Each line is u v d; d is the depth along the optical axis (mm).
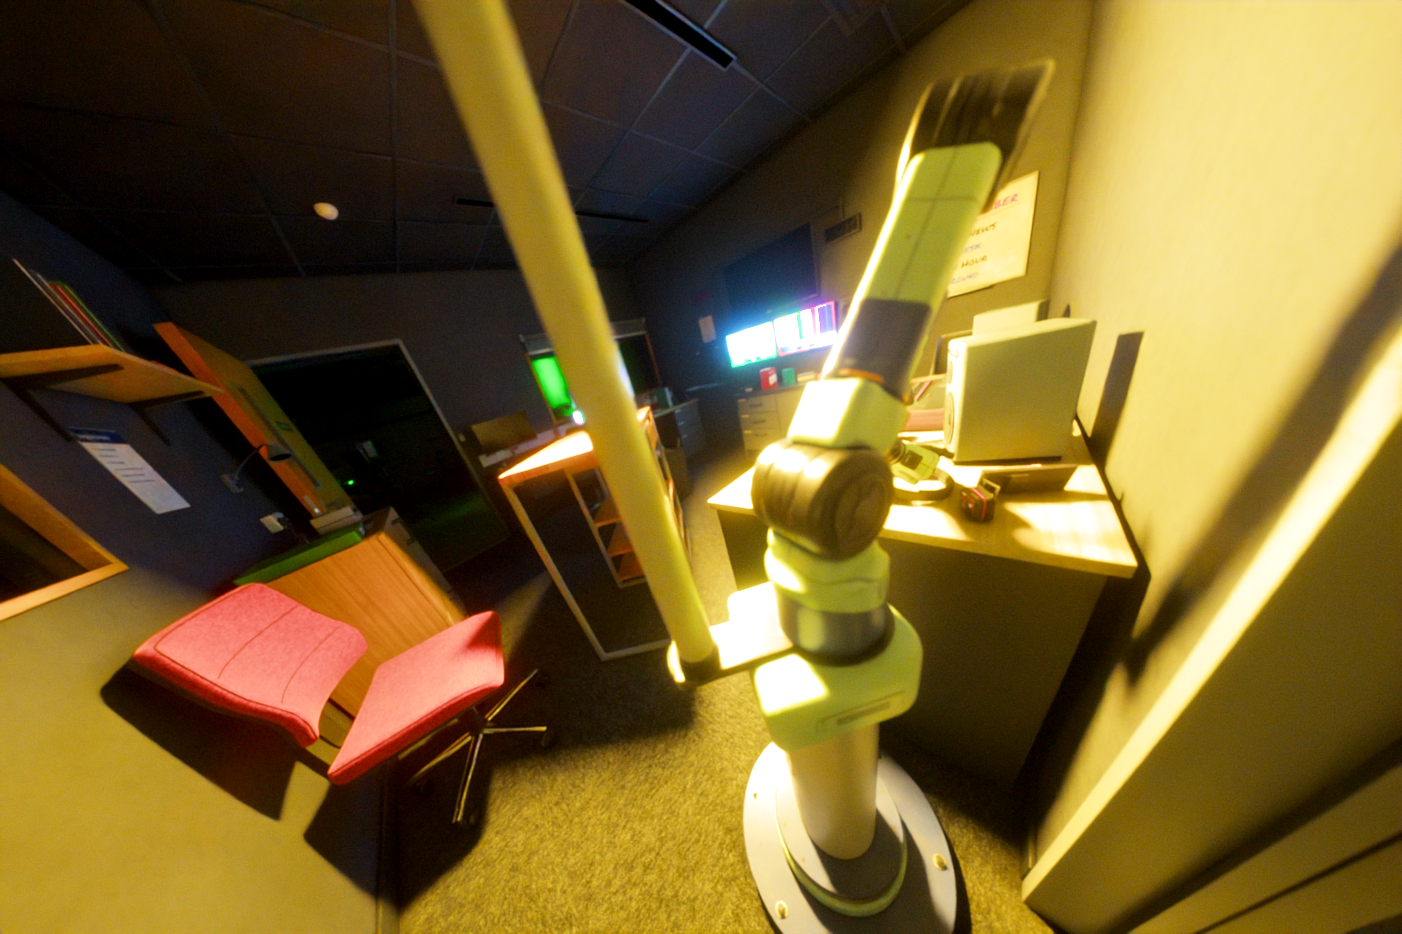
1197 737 283
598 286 3724
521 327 3189
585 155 1869
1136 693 372
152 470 969
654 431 1850
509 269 3035
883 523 313
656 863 774
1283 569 209
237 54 935
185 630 668
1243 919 325
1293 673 225
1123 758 357
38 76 826
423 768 1064
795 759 492
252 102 1070
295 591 1005
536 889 781
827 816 529
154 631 695
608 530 2815
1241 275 298
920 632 677
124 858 449
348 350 2319
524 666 1550
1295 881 269
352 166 1449
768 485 330
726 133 2025
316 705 796
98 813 453
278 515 1498
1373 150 191
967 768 767
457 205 1929
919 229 269
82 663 543
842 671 343
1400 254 171
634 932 675
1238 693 251
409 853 922
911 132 269
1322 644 209
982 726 678
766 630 414
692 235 3164
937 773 784
